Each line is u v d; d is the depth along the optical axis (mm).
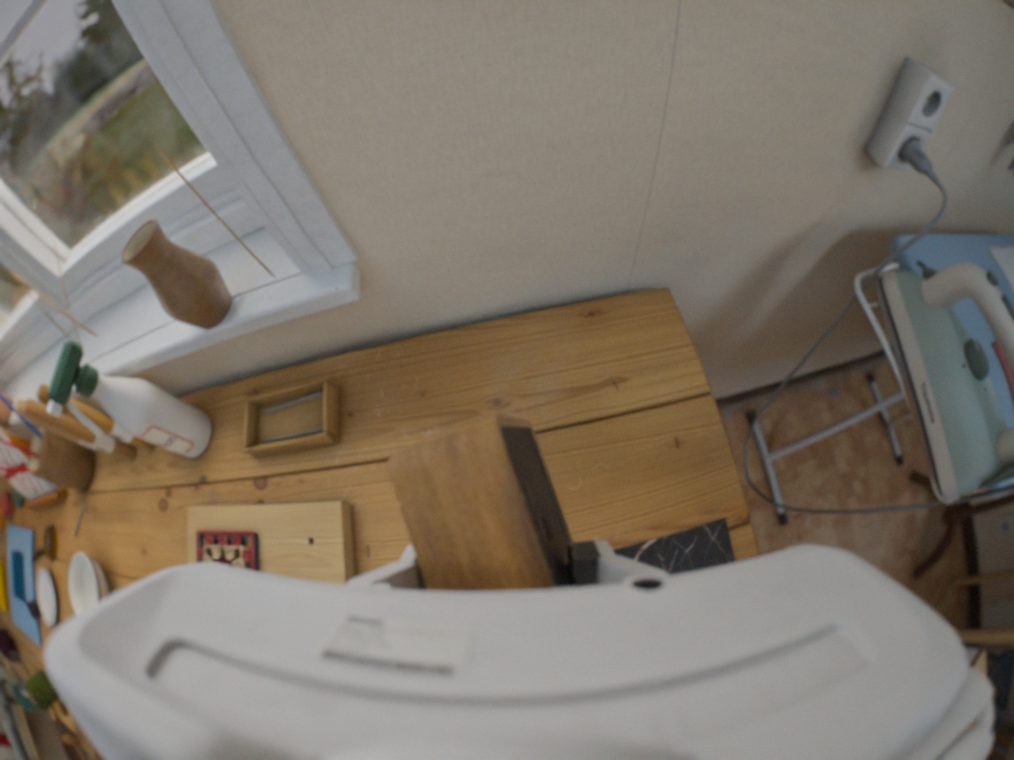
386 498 401
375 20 172
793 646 51
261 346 468
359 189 295
